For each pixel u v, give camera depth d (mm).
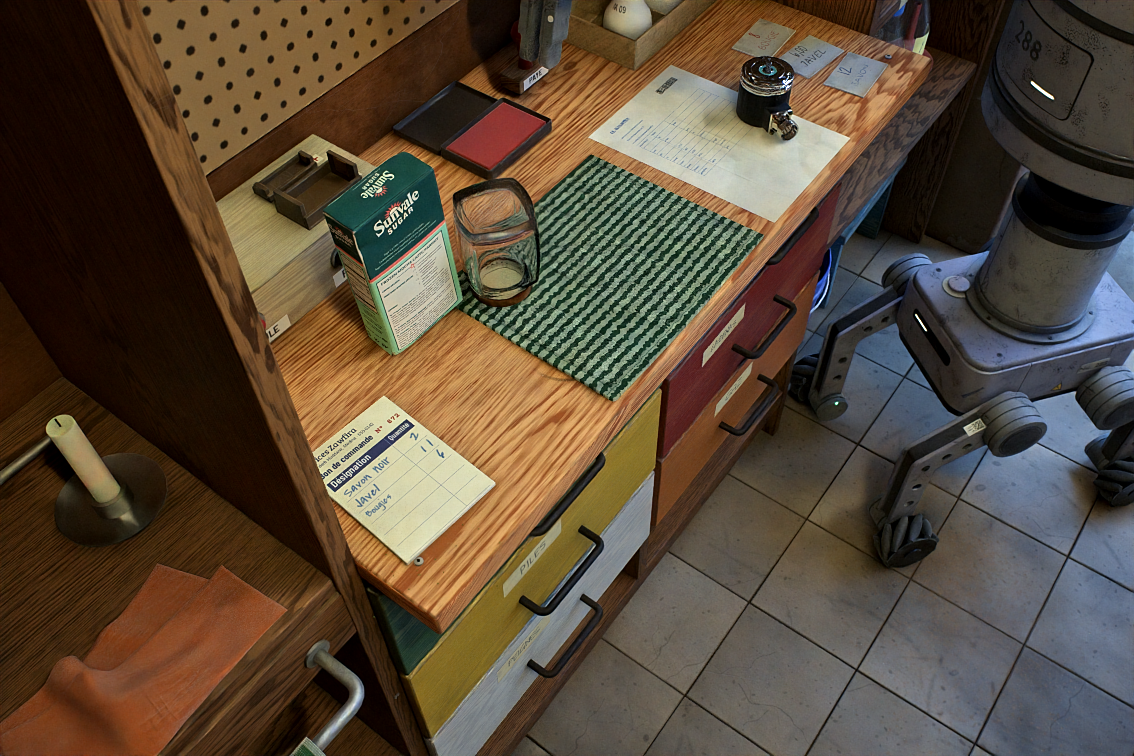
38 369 905
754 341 1417
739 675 1629
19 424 895
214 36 881
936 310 1575
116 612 781
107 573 802
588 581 1303
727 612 1697
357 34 1021
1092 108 1156
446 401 903
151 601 785
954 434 1563
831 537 1783
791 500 1831
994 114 1295
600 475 1143
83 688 717
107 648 759
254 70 935
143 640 764
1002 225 1497
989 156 2029
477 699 1160
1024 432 1516
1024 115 1234
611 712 1595
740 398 1504
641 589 1726
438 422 889
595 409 895
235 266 540
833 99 1165
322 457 863
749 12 1279
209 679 732
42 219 640
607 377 911
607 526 1268
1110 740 1555
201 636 764
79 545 818
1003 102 1267
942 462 1590
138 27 427
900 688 1611
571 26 1221
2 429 892
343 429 881
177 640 763
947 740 1559
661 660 1647
